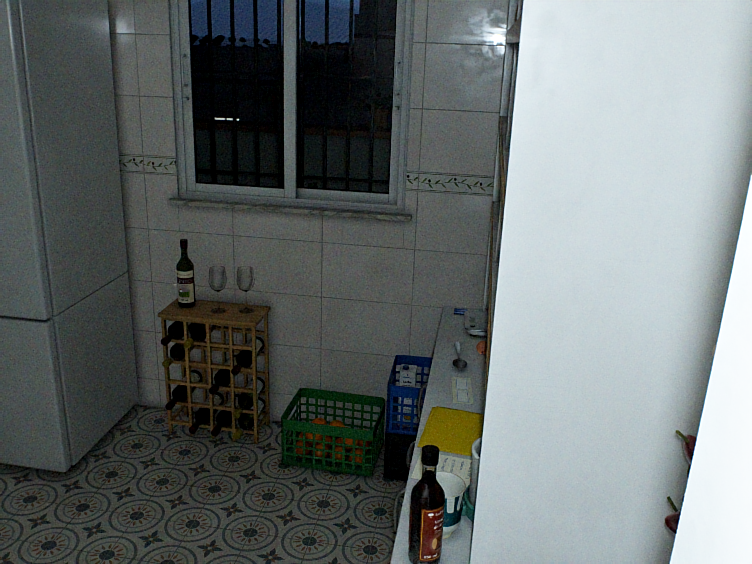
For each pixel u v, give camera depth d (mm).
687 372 914
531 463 993
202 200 3073
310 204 3025
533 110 844
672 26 790
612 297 899
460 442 1555
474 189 2874
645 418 943
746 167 824
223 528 2630
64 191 2681
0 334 2686
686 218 854
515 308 926
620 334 913
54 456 2829
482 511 1031
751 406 207
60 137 2624
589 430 962
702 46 791
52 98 2554
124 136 3054
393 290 3070
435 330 3096
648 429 948
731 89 800
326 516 2717
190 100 2976
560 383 948
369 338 3161
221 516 2694
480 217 2906
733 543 211
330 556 2506
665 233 863
